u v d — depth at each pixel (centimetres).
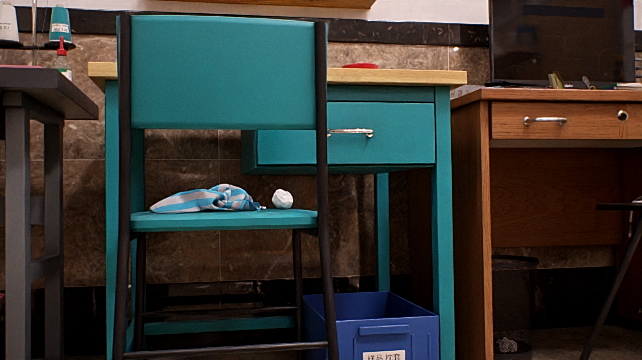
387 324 147.1
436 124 152.3
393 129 149.2
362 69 146.1
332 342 121.0
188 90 116.8
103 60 200.8
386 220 203.2
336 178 213.8
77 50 199.4
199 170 205.4
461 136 171.5
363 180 215.6
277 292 208.6
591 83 217.2
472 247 165.3
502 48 211.3
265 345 119.3
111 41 201.4
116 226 137.9
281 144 144.1
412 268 212.1
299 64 121.3
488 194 159.7
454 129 176.2
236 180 207.6
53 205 170.9
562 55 215.3
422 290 202.8
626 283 223.7
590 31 217.5
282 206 138.9
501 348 179.6
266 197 209.3
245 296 206.6
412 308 167.2
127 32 114.8
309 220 125.5
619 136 166.0
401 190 218.0
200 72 116.8
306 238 211.4
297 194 211.2
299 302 161.5
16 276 136.2
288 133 144.5
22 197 136.8
